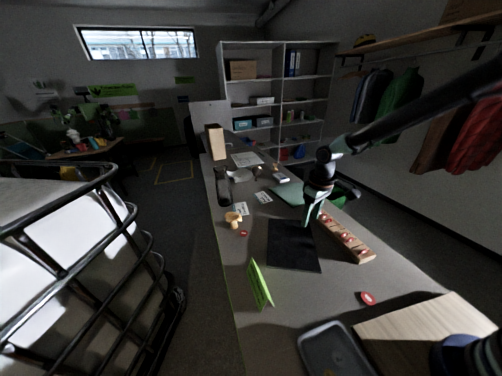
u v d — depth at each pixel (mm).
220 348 1042
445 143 1366
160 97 4264
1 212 492
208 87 4469
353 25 2138
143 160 4140
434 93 222
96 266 615
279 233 642
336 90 2576
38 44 3259
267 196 877
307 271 512
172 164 3791
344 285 473
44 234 485
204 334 1106
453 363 292
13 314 421
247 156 1379
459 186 1536
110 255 667
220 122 2379
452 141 1352
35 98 3611
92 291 606
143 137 4593
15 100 3538
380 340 357
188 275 1470
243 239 639
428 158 1348
